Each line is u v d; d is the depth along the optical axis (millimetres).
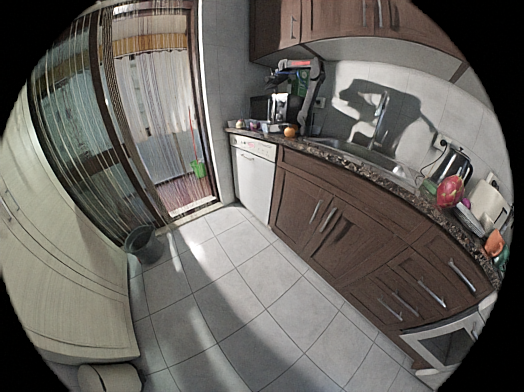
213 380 357
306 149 480
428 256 211
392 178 282
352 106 597
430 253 205
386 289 377
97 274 434
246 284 856
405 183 266
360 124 618
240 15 386
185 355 452
